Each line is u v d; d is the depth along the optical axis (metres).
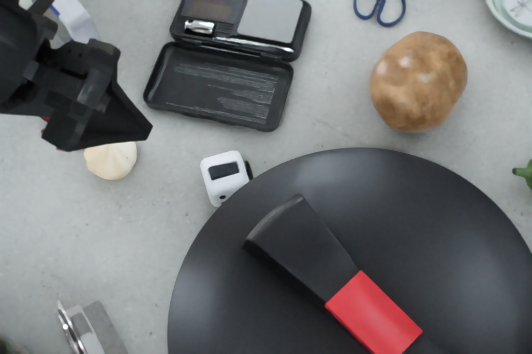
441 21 0.581
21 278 0.496
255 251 0.434
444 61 0.492
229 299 0.436
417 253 0.439
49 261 0.501
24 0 0.611
